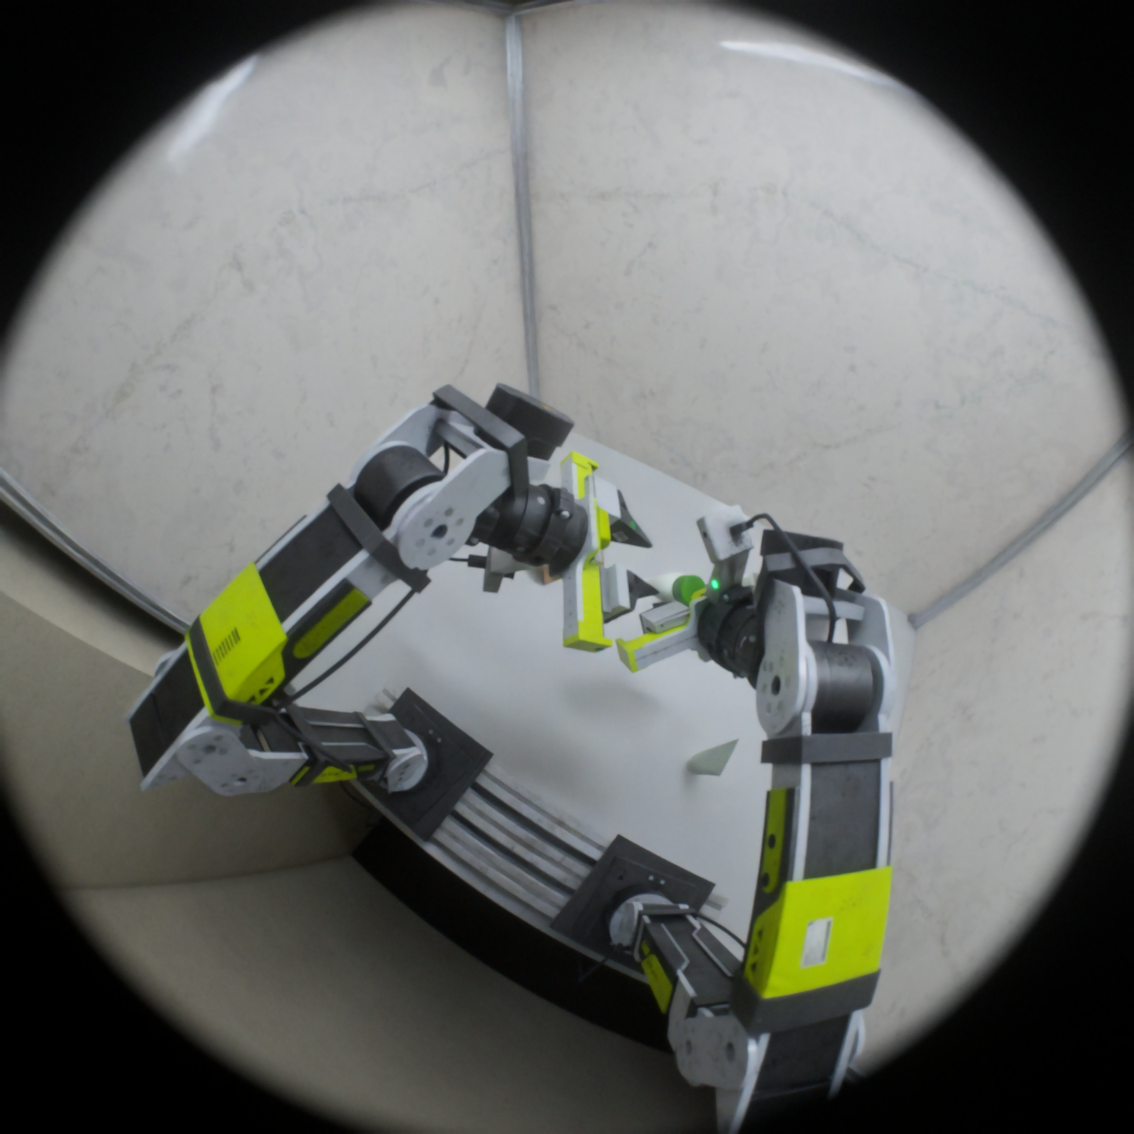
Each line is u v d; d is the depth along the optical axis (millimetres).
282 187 250
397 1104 244
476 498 233
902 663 660
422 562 233
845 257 352
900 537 615
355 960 626
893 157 196
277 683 193
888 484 565
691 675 685
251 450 432
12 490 142
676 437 827
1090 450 218
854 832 132
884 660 171
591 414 923
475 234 531
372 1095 242
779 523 817
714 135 310
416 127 309
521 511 286
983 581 497
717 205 402
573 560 320
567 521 300
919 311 331
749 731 625
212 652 179
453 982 770
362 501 225
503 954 1004
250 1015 268
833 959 96
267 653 177
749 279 474
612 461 951
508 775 571
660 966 215
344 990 494
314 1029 331
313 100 189
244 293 304
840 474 627
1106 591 187
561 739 636
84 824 232
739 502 851
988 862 212
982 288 236
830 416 562
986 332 272
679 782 589
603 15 194
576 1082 476
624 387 804
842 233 327
